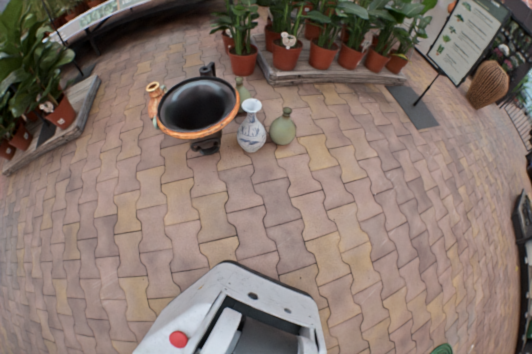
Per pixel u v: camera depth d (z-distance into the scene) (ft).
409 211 2.668
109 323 1.764
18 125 2.241
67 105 2.569
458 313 1.776
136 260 2.224
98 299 1.892
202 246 2.381
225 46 3.897
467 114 4.322
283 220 2.569
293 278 2.259
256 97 3.484
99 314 1.791
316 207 2.659
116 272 2.114
